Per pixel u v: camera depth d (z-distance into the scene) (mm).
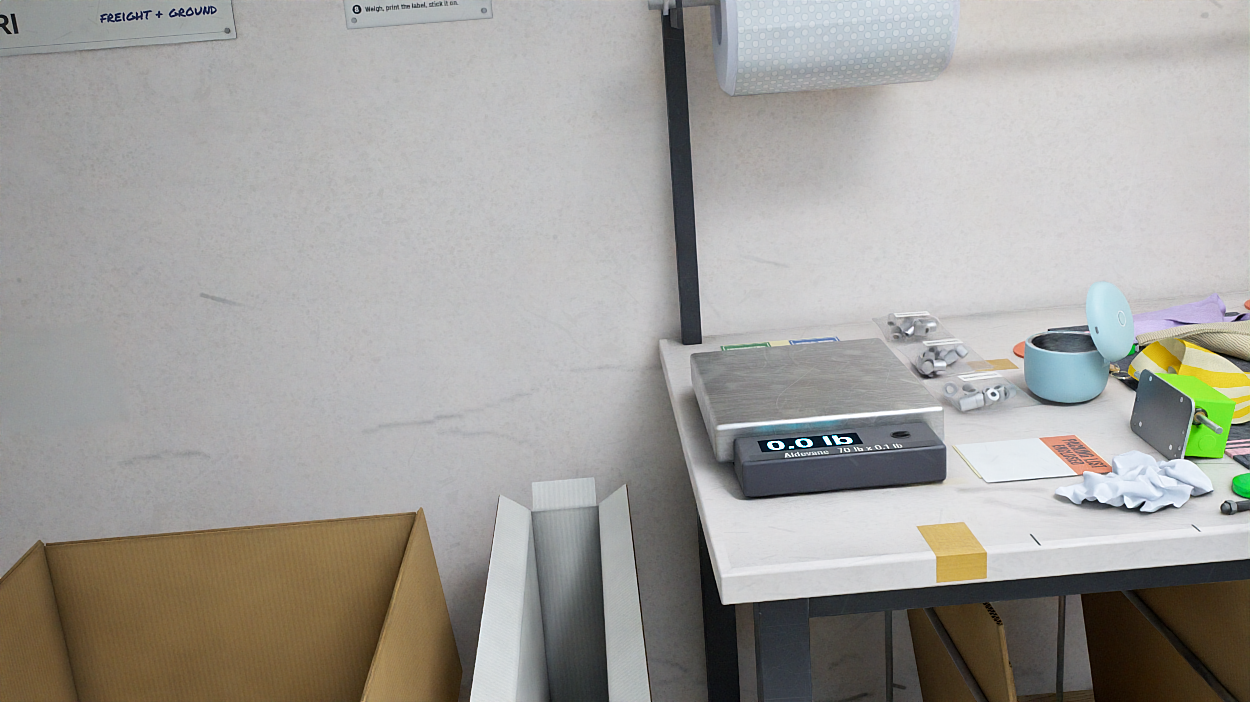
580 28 1833
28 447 1975
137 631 1821
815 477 1309
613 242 1924
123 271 1903
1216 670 1518
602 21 1831
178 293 1917
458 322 1949
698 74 1859
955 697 1724
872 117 1888
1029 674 2170
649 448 2022
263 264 1910
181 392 1961
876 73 1658
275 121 1851
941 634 1672
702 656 2132
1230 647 1461
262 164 1868
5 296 1906
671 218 1918
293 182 1877
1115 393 1557
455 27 1824
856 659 2147
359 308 1936
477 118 1862
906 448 1306
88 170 1859
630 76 1855
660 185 1903
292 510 2025
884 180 1916
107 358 1940
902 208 1929
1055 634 2150
